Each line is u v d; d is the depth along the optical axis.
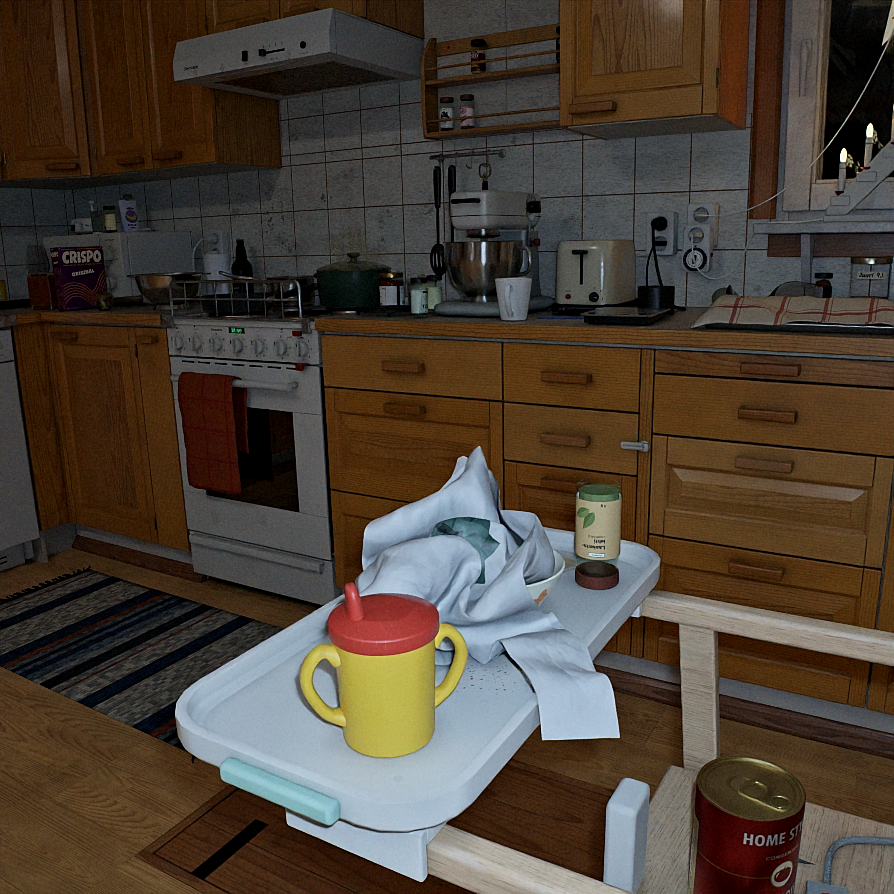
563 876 0.449
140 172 2.838
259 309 2.477
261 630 2.390
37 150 2.883
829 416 1.605
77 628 2.419
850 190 1.926
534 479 1.974
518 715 0.544
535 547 0.645
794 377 1.623
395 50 2.375
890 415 1.547
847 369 1.569
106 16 2.721
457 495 0.709
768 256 2.119
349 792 0.470
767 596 1.750
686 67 1.841
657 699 1.972
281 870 1.460
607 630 0.675
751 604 1.769
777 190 2.087
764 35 2.007
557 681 0.571
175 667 2.183
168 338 2.512
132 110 2.753
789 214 2.085
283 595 2.585
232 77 2.397
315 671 0.643
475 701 0.595
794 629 0.740
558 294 2.099
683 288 2.265
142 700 2.022
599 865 1.455
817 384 1.607
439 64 2.488
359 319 2.113
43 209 3.368
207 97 2.570
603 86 1.948
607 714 0.567
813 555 1.678
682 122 1.953
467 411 2.028
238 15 2.449
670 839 0.727
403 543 0.645
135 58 2.703
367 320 2.098
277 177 2.897
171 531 2.711
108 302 2.753
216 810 1.624
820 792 1.623
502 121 2.426
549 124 2.279
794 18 1.957
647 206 2.266
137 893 1.404
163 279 2.586
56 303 2.879
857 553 1.632
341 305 2.498
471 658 0.658
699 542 1.801
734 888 0.606
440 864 0.476
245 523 2.514
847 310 1.703
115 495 2.828
